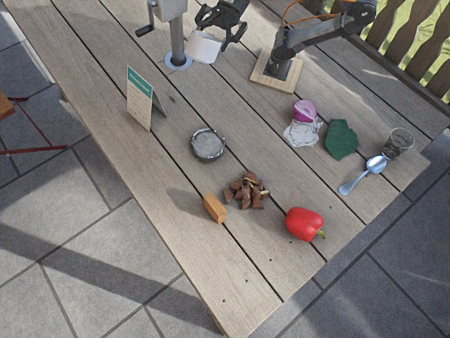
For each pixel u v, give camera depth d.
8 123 2.077
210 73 1.357
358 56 1.808
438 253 1.747
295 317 1.593
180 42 1.290
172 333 1.552
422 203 1.876
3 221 1.786
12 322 1.562
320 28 1.158
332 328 1.573
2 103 1.609
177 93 1.306
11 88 2.205
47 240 1.743
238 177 1.142
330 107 1.288
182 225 1.060
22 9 1.515
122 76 1.342
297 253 1.025
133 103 1.204
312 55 1.805
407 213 1.847
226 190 1.104
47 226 1.777
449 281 1.682
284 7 1.983
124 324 1.566
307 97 1.309
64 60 1.376
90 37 1.440
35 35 1.440
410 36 1.917
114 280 1.656
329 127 1.225
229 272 0.995
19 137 2.031
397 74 2.043
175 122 1.242
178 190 1.115
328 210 1.091
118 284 1.648
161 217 1.071
